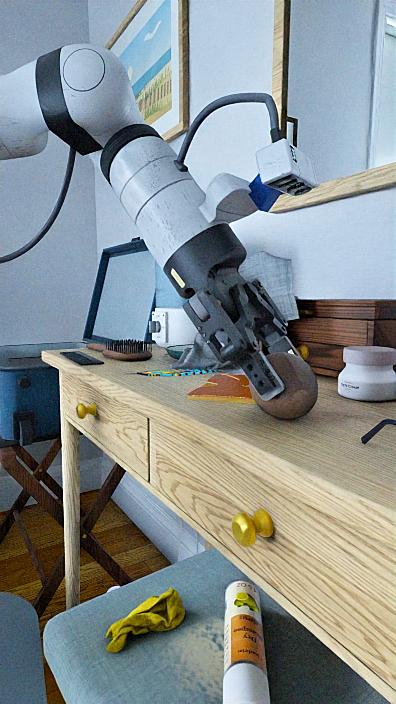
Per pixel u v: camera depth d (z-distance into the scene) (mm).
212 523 441
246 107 1010
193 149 1209
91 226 1890
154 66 1340
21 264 1765
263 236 988
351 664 304
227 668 462
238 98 366
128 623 544
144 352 783
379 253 743
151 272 1336
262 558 376
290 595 349
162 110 1316
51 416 1117
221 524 427
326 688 483
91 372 659
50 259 1819
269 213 966
